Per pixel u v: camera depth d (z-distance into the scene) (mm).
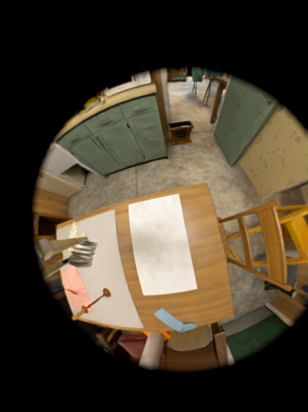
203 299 324
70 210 1145
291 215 411
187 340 538
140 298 321
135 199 387
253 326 690
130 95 356
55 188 796
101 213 377
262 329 594
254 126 590
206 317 308
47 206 753
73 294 275
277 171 745
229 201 1172
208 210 381
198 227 370
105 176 1176
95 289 315
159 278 338
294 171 564
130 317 299
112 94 353
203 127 1412
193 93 1775
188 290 331
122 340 463
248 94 433
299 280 621
